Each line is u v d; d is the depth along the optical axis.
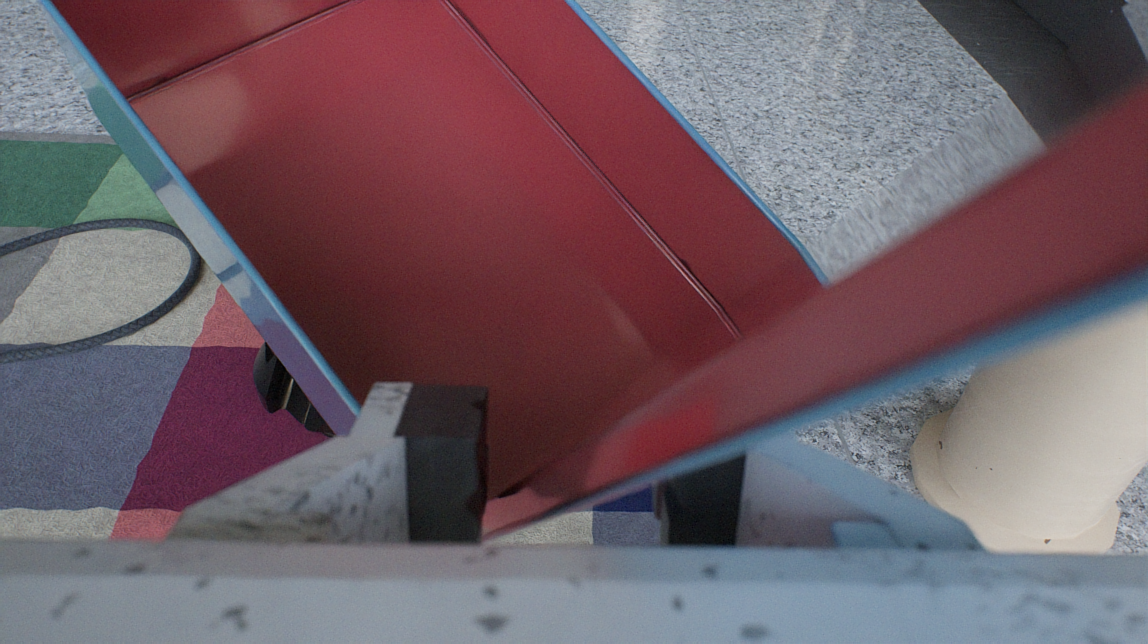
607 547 0.063
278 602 0.054
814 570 0.060
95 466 0.268
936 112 0.524
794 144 0.477
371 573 0.057
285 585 0.056
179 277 0.342
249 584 0.055
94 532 0.250
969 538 0.077
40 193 0.380
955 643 0.053
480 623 0.053
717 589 0.057
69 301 0.326
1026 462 0.256
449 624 0.053
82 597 0.054
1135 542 0.281
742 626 0.054
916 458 0.297
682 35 0.588
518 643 0.051
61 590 0.054
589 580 0.057
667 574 0.058
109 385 0.295
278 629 0.052
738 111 0.504
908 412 0.320
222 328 0.321
